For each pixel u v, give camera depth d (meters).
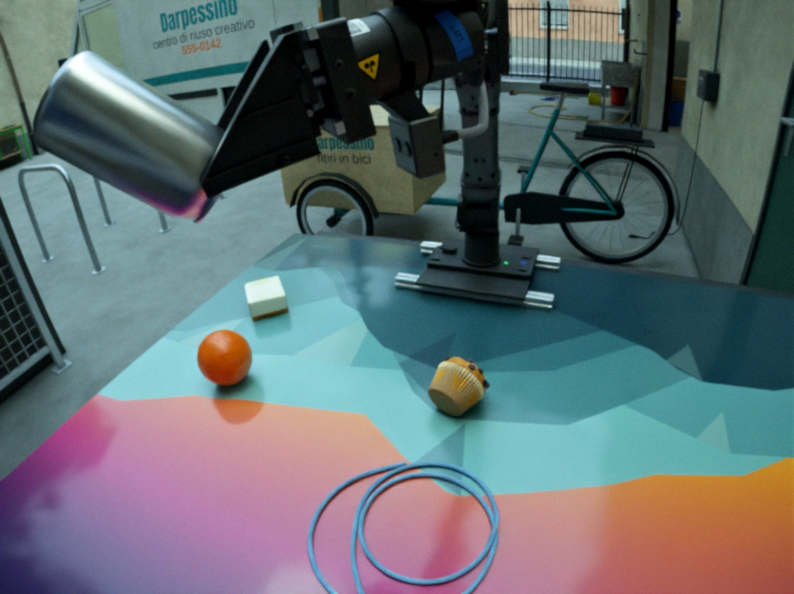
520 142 5.126
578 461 0.488
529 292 0.760
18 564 0.379
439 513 0.449
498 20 0.505
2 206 1.708
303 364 0.669
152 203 0.264
